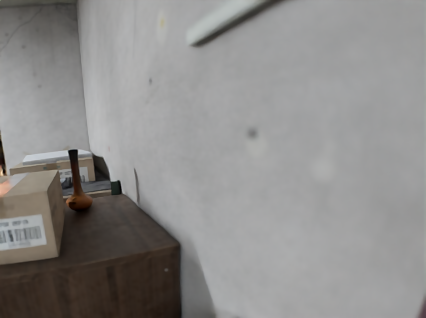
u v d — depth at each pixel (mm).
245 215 319
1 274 455
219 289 404
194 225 464
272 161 261
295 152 229
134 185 837
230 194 345
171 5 408
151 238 569
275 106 243
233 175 332
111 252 518
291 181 239
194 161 430
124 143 886
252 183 298
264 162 273
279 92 235
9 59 1697
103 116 1213
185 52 396
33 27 1690
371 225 165
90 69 1422
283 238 259
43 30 1713
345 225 187
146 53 560
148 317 556
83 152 1411
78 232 638
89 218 735
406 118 132
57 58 1786
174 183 525
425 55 113
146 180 705
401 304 145
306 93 205
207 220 416
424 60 115
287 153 239
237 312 359
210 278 429
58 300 488
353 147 172
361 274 175
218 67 322
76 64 1832
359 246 176
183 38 393
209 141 376
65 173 1227
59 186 721
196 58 369
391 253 152
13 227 481
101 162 1484
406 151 136
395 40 128
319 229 213
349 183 180
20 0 1554
